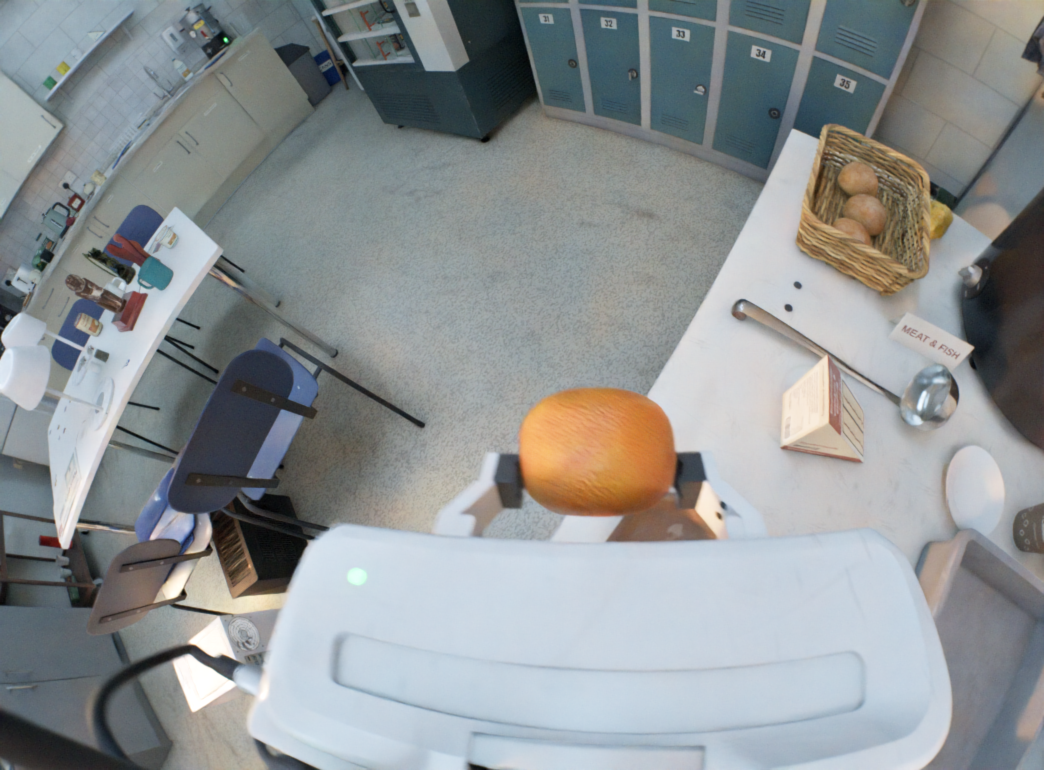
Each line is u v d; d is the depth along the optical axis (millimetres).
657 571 98
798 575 86
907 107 838
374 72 1608
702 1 810
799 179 484
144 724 1123
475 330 1439
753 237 474
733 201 1350
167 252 1030
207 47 1743
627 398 131
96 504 1872
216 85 1851
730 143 1268
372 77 1656
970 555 246
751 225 480
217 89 1876
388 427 1402
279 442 955
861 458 343
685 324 1245
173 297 895
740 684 71
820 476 364
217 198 2434
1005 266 248
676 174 1458
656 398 443
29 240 1517
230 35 1938
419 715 76
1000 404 286
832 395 291
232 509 1099
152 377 2027
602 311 1336
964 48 484
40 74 970
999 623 221
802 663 70
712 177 1411
